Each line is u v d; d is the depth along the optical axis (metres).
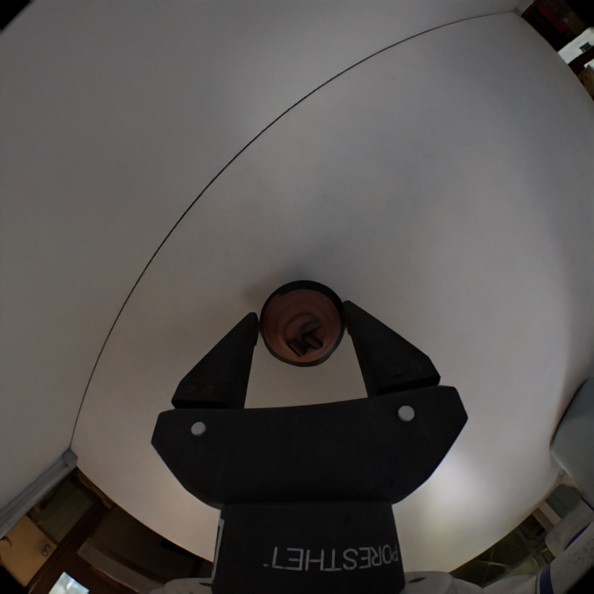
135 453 0.226
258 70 0.106
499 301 0.189
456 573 1.124
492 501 0.230
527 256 0.181
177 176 0.142
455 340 0.195
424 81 0.162
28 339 0.088
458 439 0.209
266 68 0.108
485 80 0.152
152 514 0.249
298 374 0.202
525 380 0.198
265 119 0.165
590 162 0.144
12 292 0.062
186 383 0.094
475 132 0.167
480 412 0.204
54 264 0.089
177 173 0.140
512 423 0.206
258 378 0.204
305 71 0.135
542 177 0.166
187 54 0.063
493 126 0.163
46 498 0.526
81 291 0.127
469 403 0.203
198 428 0.067
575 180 0.158
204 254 0.192
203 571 0.458
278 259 0.191
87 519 1.001
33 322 0.089
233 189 0.185
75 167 0.065
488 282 0.187
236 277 0.194
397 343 0.101
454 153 0.173
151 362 0.206
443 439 0.053
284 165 0.182
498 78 0.148
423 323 0.194
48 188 0.058
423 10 0.095
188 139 0.120
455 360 0.197
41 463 0.146
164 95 0.077
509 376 0.198
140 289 0.198
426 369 0.083
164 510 0.243
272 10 0.061
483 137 0.167
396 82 0.165
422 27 0.132
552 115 0.144
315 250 0.189
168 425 0.070
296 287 0.156
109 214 0.110
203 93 0.095
